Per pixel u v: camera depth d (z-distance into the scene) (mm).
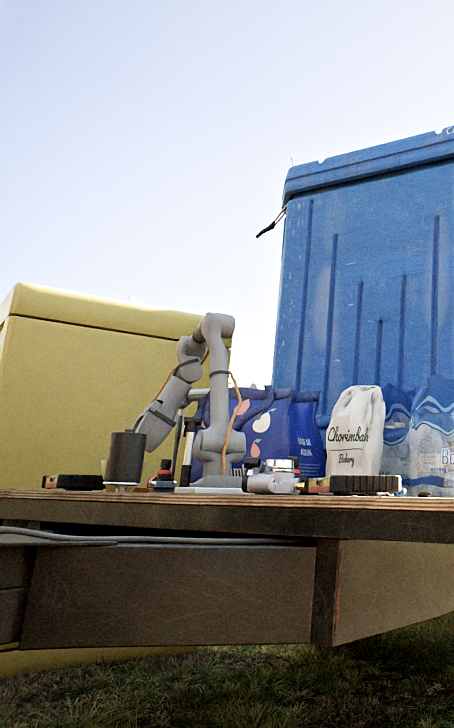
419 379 2196
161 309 2766
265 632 1141
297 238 2600
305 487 1436
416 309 2267
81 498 1447
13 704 1901
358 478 1289
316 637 1148
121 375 2596
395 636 2724
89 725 1688
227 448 1672
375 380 2280
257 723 1644
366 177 2543
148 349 2680
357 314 2383
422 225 2339
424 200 2361
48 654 2260
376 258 2399
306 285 2537
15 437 2331
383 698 2024
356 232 2470
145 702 1920
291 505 1189
